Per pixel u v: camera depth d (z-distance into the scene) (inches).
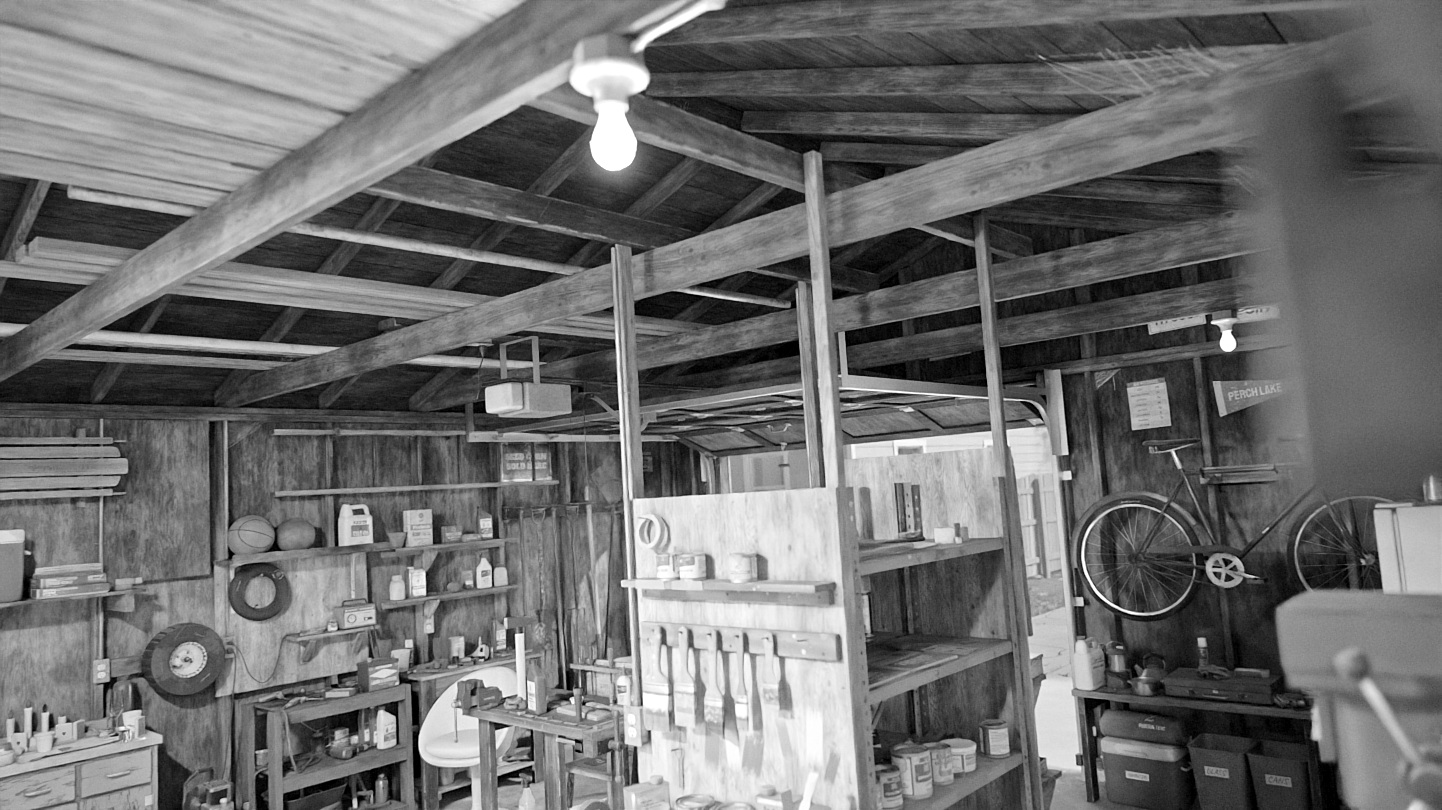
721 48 130.54
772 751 98.69
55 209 144.45
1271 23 85.98
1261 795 181.62
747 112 172.44
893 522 135.56
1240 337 200.17
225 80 67.94
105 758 173.32
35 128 73.09
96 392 193.07
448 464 255.94
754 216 213.45
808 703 95.77
